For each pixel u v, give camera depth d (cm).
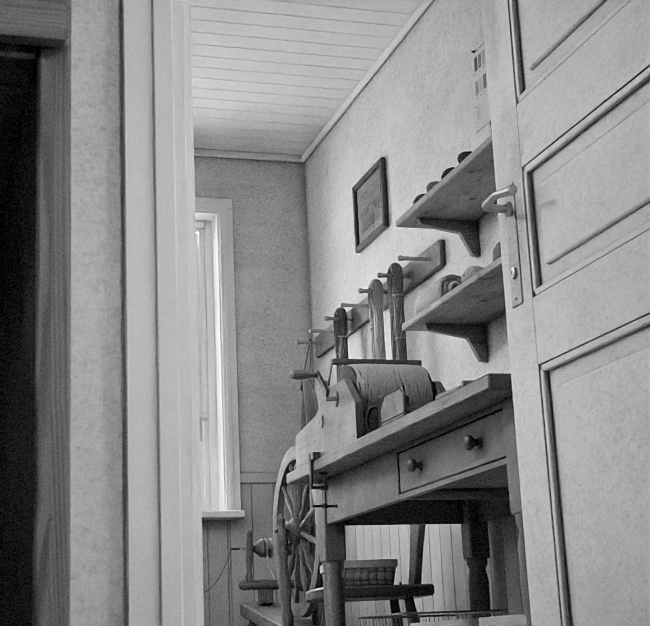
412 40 474.7
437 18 452.5
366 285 514.1
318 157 581.0
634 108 205.8
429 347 449.7
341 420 347.5
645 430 198.2
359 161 527.0
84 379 121.4
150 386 121.8
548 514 226.0
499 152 249.5
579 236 219.6
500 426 270.9
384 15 471.2
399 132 484.4
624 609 202.4
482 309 386.5
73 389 120.9
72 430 120.0
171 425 121.0
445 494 326.3
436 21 453.2
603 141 213.0
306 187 597.4
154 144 127.5
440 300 379.2
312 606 443.1
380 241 500.3
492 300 376.8
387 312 490.4
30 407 76.7
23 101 85.3
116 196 126.6
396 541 474.1
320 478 379.0
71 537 117.6
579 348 217.7
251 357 571.3
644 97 203.1
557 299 225.3
